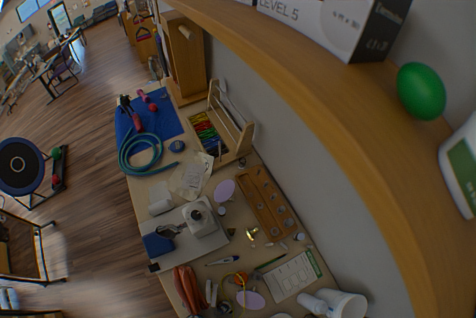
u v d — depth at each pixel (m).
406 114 0.096
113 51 3.018
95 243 1.226
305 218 0.594
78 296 0.914
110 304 0.960
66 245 1.151
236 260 0.560
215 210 0.648
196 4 0.199
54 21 3.499
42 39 3.600
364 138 0.079
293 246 0.586
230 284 0.517
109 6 4.760
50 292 0.818
